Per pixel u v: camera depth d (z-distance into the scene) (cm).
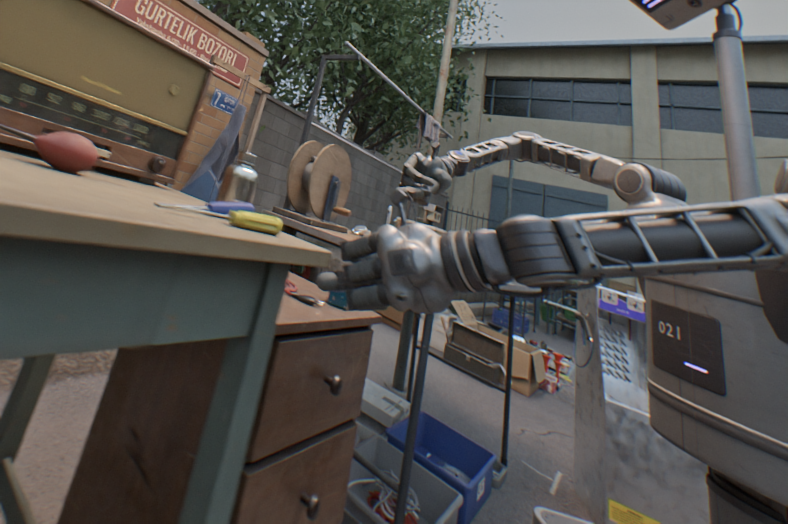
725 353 80.7
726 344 81.1
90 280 37.1
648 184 113.1
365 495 125.2
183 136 86.3
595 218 52.5
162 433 69.6
